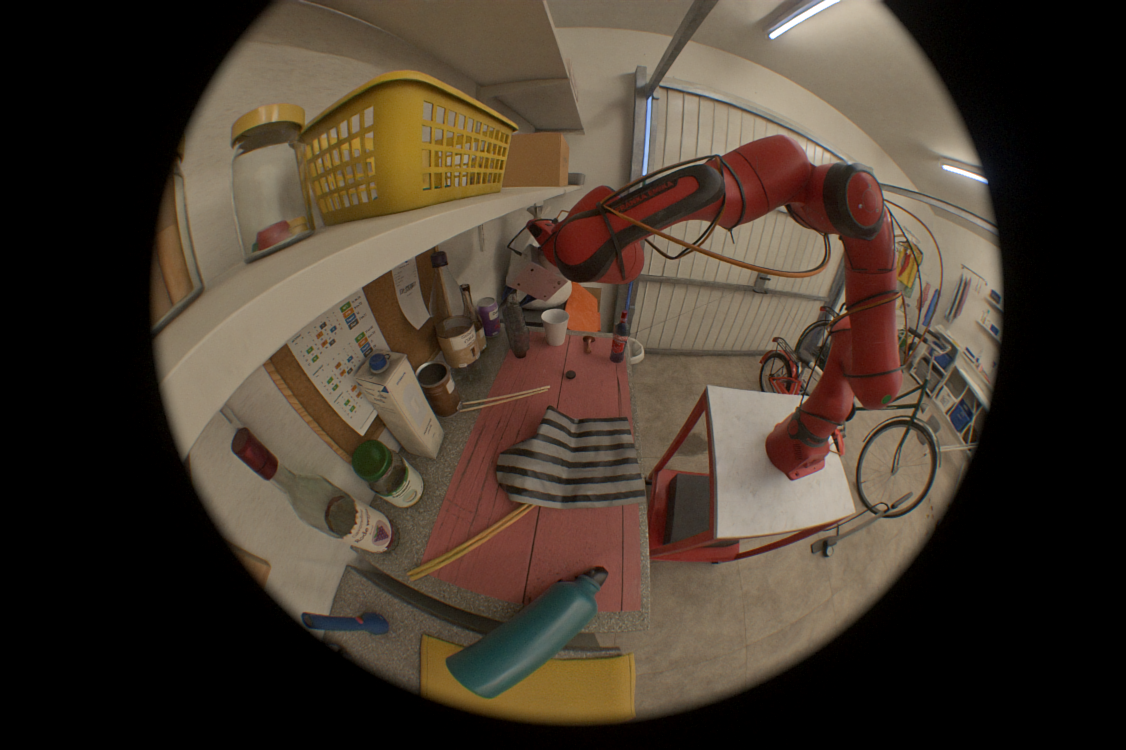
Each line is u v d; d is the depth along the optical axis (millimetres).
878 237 155
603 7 682
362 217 149
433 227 116
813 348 1790
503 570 188
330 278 55
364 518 142
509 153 610
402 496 224
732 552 476
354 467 188
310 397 167
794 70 681
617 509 292
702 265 1626
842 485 234
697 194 241
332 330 217
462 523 245
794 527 211
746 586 370
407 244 97
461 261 608
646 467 1106
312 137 97
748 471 375
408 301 393
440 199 192
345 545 122
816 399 313
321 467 155
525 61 361
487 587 157
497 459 365
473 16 176
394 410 263
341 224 142
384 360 262
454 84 382
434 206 171
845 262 236
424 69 272
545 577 186
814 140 968
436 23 167
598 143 1323
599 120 1247
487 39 252
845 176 138
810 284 1565
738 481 359
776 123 1029
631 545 233
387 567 131
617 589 168
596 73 1085
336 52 91
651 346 2011
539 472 319
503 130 272
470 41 247
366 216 149
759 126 1076
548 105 696
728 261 177
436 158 334
